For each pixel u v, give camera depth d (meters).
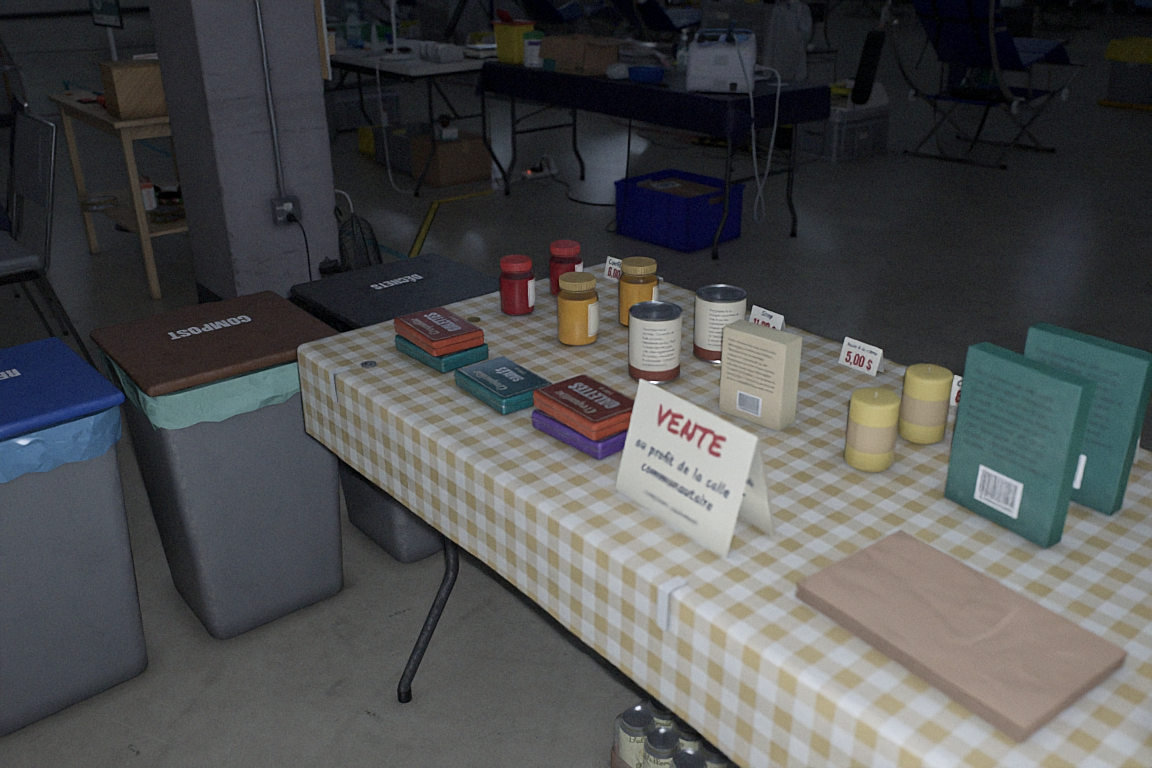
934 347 3.725
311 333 2.127
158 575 2.450
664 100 4.592
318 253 3.992
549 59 5.196
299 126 3.776
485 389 1.581
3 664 1.909
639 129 7.694
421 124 6.778
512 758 1.905
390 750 1.926
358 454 1.722
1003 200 5.671
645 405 1.310
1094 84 9.634
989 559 1.199
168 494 2.110
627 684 2.088
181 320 2.202
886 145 6.876
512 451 1.453
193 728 1.982
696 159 6.707
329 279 2.450
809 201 5.680
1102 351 1.232
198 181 3.822
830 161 6.597
